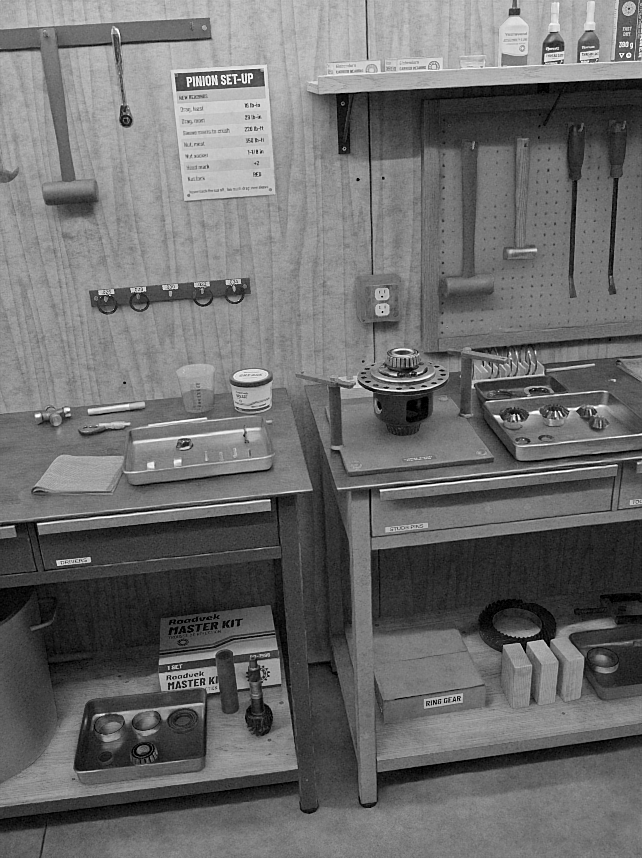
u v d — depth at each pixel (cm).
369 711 192.8
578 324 217.4
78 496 167.2
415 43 187.3
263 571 237.6
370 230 203.0
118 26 177.7
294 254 202.9
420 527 174.6
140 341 206.5
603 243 209.5
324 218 200.4
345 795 208.7
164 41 180.7
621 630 230.4
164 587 235.5
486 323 214.0
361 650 185.4
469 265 201.2
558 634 236.6
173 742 205.6
